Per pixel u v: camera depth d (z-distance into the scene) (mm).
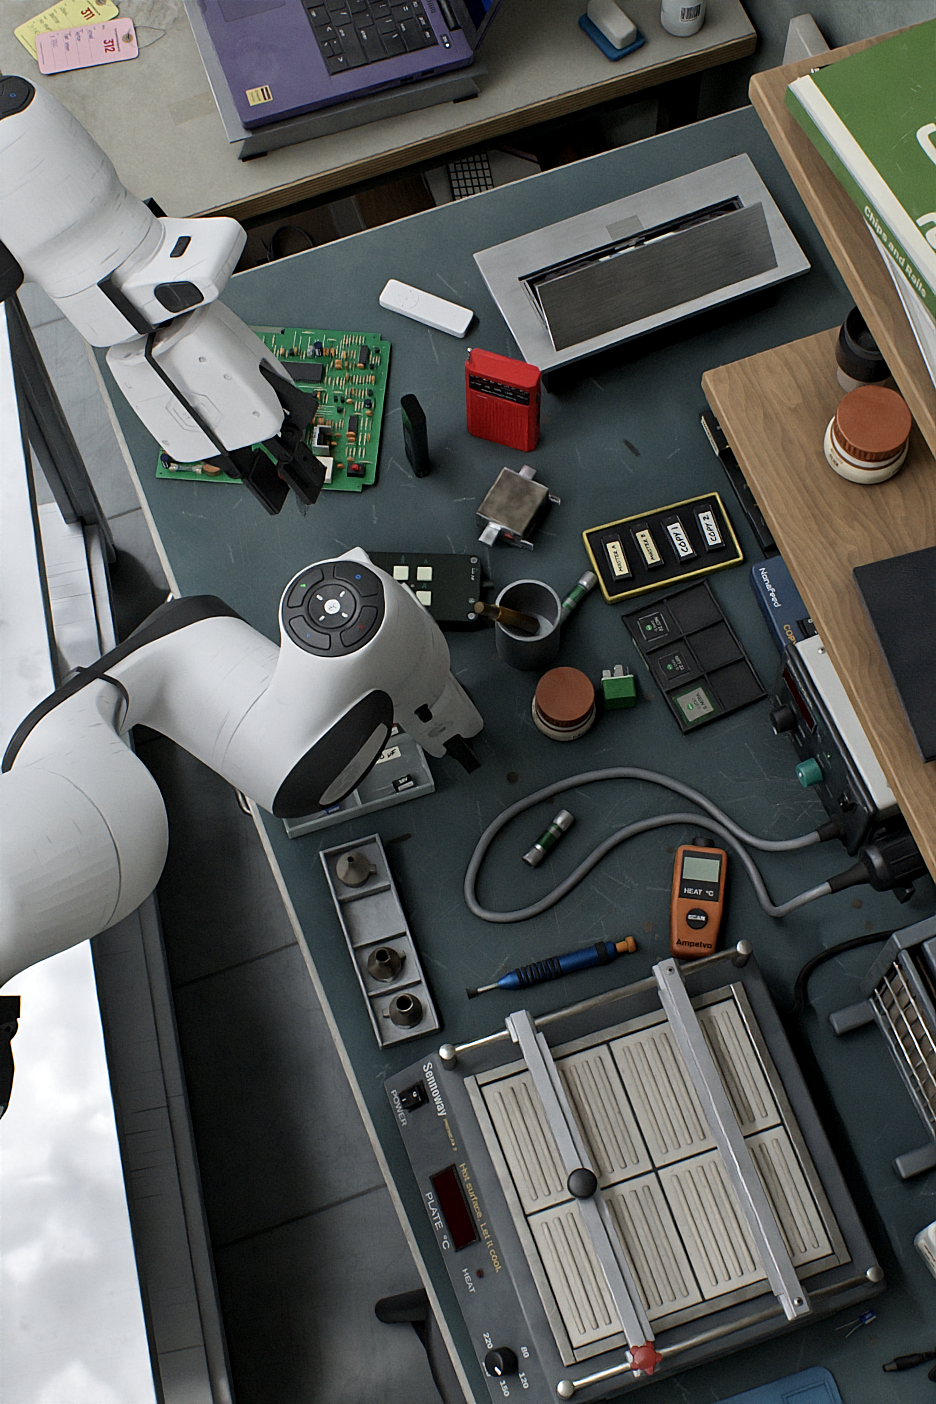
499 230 2016
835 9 1933
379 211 2654
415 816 1818
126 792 1305
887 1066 1739
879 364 1386
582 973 1769
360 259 2007
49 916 1237
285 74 2032
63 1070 1836
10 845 1224
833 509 1405
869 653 1370
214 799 2645
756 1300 1607
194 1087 2522
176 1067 2391
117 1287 1772
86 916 1266
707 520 1890
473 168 2632
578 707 1801
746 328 1976
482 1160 1646
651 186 2031
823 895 1697
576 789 1824
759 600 1867
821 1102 1730
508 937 1781
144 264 1432
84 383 2847
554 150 2682
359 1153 2493
